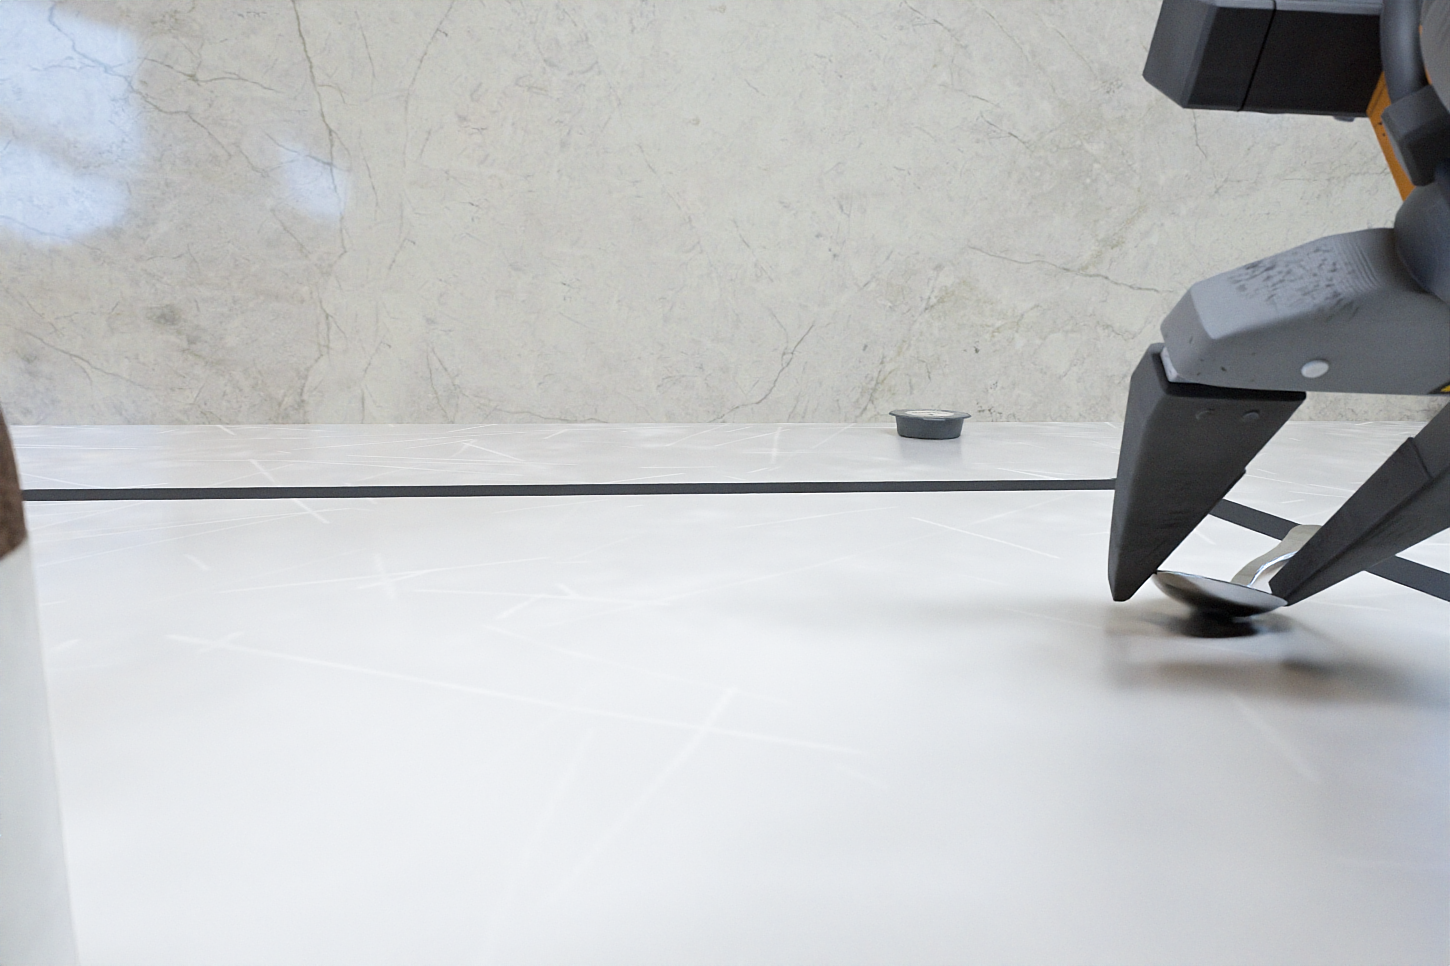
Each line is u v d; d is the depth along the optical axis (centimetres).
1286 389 24.6
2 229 78.8
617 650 31.5
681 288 86.0
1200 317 23.9
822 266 87.1
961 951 17.2
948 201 87.4
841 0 83.4
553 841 20.4
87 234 79.6
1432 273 21.8
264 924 17.7
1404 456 29.5
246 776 23.0
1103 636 33.4
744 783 23.0
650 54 82.3
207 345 82.2
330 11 78.9
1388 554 32.2
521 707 27.1
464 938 17.3
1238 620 35.2
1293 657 31.6
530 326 85.0
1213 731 26.1
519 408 86.1
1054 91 86.8
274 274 81.8
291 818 21.2
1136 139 88.4
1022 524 49.9
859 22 83.9
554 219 83.7
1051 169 88.0
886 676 29.6
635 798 22.2
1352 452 75.5
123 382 81.9
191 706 26.9
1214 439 26.7
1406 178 24.5
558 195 83.4
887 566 41.7
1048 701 27.9
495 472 62.6
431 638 32.4
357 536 45.8
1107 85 87.3
